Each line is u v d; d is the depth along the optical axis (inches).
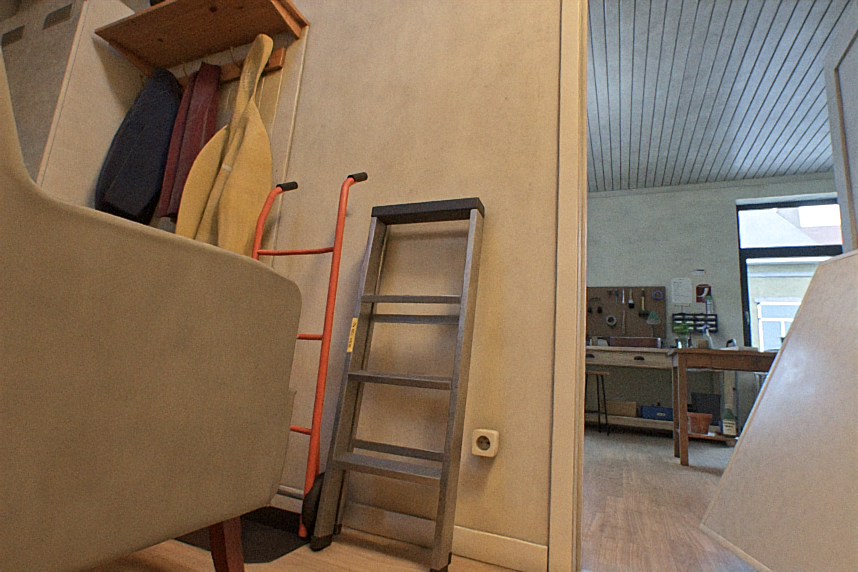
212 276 25.29
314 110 67.96
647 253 206.72
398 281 55.57
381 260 55.37
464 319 45.43
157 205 77.96
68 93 75.51
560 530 41.97
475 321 50.42
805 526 30.79
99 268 19.97
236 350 27.03
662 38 120.85
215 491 26.02
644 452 128.50
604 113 156.16
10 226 17.19
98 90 79.83
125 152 72.40
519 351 47.71
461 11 60.59
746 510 36.86
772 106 145.13
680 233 202.79
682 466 109.43
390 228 57.72
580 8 53.40
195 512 24.86
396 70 63.03
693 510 69.58
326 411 55.80
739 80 134.34
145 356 22.00
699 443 161.52
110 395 20.59
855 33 68.42
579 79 51.51
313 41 71.42
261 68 67.14
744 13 110.95
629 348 177.14
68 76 75.61
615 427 196.38
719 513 39.81
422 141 58.60
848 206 71.35
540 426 45.23
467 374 46.46
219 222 59.55
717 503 40.77
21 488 17.71
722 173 191.59
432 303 48.87
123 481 21.28
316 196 64.04
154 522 22.74
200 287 24.63
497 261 50.88
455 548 45.56
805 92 137.44
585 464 102.45
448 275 52.98
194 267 24.25
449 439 41.90
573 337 45.26
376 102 63.25
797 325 43.18
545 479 43.97
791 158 175.44
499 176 53.03
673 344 194.51
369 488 51.29
